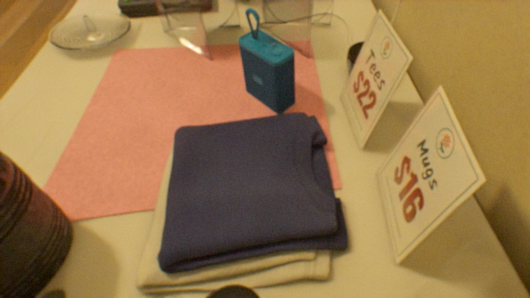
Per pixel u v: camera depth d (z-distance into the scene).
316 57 0.619
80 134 0.489
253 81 0.510
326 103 0.533
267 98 0.507
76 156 0.463
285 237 0.353
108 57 0.616
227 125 0.461
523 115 0.363
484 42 0.414
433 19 0.532
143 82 0.565
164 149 0.468
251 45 0.474
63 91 0.554
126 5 0.690
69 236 0.381
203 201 0.376
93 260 0.374
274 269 0.355
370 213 0.405
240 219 0.361
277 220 0.360
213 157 0.425
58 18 2.064
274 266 0.359
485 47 0.413
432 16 0.534
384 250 0.376
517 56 0.365
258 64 0.474
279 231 0.353
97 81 0.570
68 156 0.463
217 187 0.393
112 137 0.484
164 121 0.504
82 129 0.495
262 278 0.351
